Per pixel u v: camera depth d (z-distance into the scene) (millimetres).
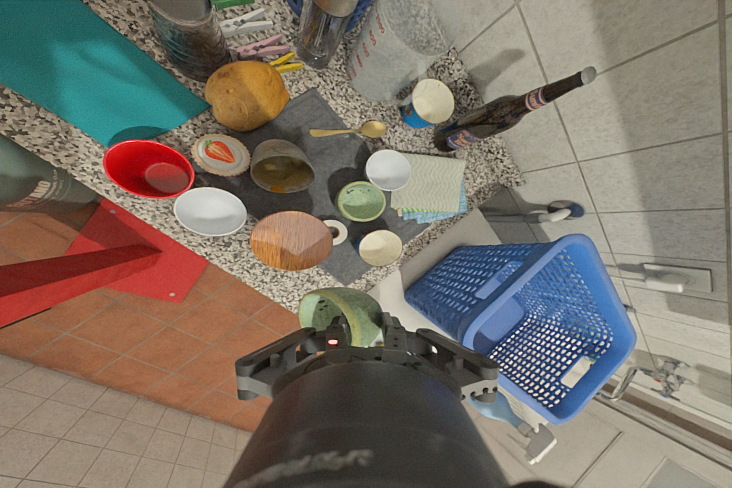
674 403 943
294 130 380
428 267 611
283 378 108
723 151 306
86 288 648
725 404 753
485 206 685
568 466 1455
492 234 667
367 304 207
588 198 471
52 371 1038
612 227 491
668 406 1572
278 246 291
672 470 1262
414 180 456
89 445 902
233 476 54
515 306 772
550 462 1507
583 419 1597
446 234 607
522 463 1567
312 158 391
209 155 289
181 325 1189
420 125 429
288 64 351
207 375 1293
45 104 270
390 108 431
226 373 1328
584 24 290
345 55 385
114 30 286
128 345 1127
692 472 1221
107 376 1125
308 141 391
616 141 367
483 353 765
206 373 1289
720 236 385
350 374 76
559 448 1539
